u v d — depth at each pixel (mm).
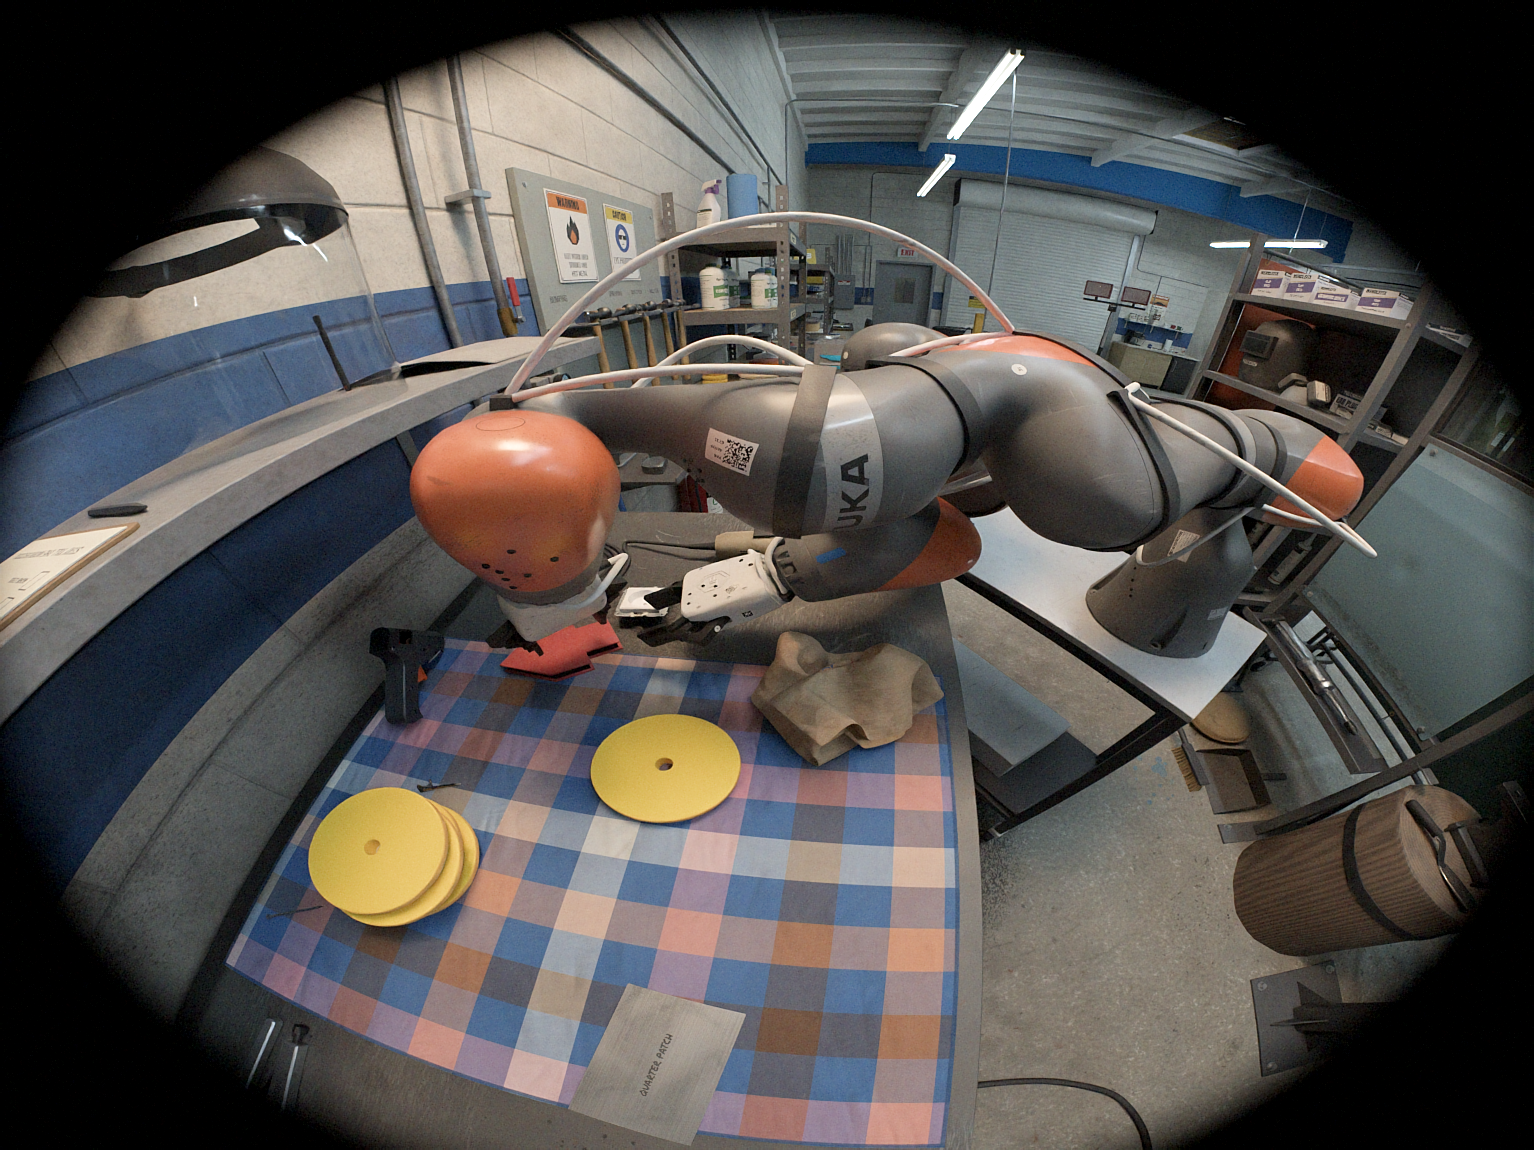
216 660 364
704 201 1207
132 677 272
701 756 480
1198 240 4693
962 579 836
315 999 252
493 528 234
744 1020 286
